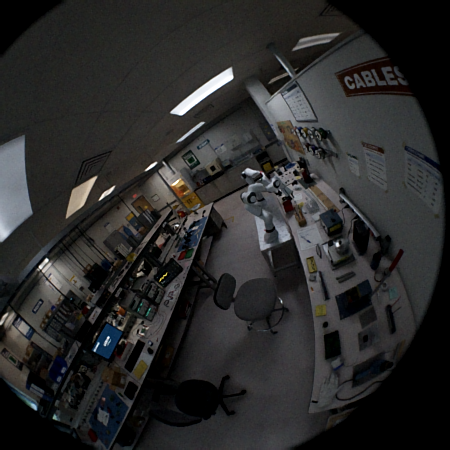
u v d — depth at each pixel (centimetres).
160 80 89.9
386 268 29.4
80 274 359.1
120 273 176.6
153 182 690.7
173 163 607.8
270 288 112.3
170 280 195.4
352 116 36.4
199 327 185.7
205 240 360.1
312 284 75.4
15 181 44.5
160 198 733.5
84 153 111.6
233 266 256.5
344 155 69.3
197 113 265.9
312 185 152.2
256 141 463.5
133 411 38.6
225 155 529.6
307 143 130.8
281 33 47.6
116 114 98.1
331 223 86.6
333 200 110.3
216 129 481.3
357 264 54.2
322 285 67.1
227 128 468.1
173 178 584.0
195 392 61.5
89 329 95.6
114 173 257.7
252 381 76.4
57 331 193.3
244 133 460.6
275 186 144.5
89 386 58.5
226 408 51.8
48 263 279.7
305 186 162.0
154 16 20.5
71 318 262.5
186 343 169.2
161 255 273.6
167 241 317.5
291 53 100.0
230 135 480.2
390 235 31.3
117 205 590.9
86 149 108.8
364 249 51.8
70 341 82.2
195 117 290.6
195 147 543.4
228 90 214.9
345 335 30.3
